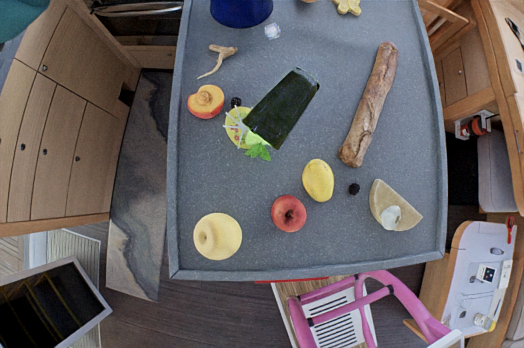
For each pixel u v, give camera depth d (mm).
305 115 474
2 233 542
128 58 1218
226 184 457
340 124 476
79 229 1308
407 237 459
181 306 1294
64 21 666
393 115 483
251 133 399
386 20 508
